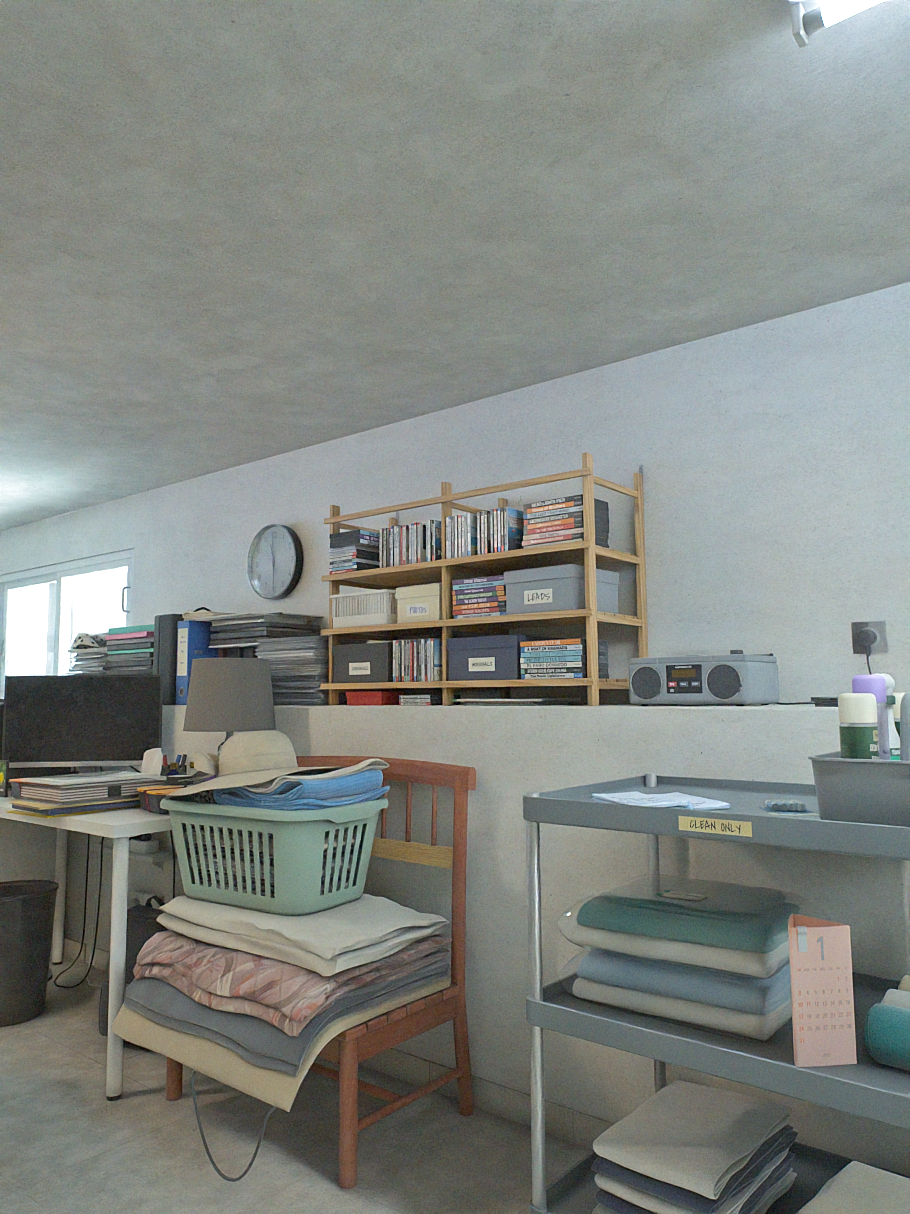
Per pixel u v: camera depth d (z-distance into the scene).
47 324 2.309
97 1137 2.148
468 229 1.854
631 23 1.287
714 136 1.551
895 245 1.936
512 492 2.814
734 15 1.274
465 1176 1.961
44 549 4.807
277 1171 1.988
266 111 1.474
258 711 2.742
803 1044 1.348
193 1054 2.038
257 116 1.487
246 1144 2.109
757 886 1.877
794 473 2.249
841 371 2.194
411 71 1.383
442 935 2.408
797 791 1.808
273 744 2.408
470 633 2.881
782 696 2.227
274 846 2.164
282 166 1.628
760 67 1.380
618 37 1.315
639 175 1.666
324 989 1.923
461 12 1.264
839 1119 1.742
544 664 2.295
